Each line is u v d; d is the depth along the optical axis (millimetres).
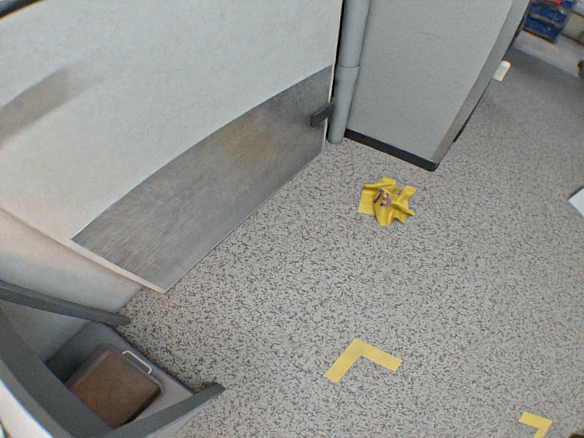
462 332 872
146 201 619
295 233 1108
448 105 958
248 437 687
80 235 510
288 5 527
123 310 925
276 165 1039
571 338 808
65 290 657
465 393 744
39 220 412
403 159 1324
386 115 1171
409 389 770
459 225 1123
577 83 2166
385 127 1233
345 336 885
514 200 1198
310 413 737
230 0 414
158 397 604
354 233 1106
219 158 742
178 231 799
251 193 1022
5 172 316
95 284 751
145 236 689
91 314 692
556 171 1321
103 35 304
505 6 524
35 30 222
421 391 763
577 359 751
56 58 276
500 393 726
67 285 655
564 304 896
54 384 308
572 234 1085
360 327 901
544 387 710
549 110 1709
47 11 214
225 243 1084
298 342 876
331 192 1219
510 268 1004
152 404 590
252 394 775
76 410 281
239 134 742
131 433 270
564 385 698
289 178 1215
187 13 377
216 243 1046
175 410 428
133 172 537
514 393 718
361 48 942
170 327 898
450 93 910
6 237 441
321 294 970
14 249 469
